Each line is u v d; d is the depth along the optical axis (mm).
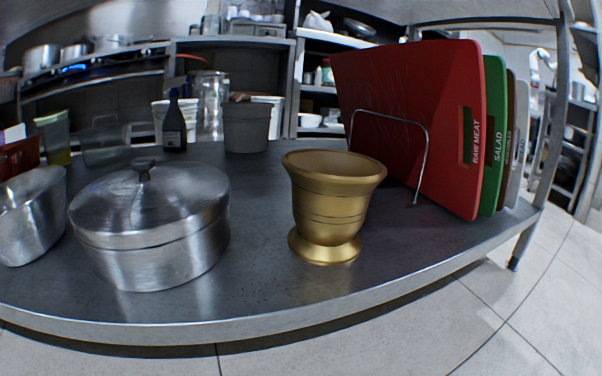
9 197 163
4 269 102
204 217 209
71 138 1422
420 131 407
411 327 414
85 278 170
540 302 412
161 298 183
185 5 1653
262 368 319
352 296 224
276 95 2375
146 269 176
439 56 288
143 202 193
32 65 801
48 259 165
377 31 2465
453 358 328
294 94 1893
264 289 221
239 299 204
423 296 498
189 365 293
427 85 341
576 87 844
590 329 239
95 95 1620
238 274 235
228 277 229
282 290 222
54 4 177
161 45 1369
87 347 235
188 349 322
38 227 154
